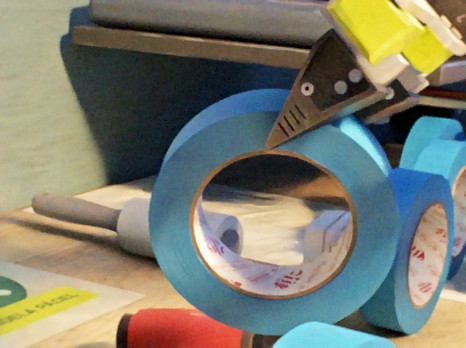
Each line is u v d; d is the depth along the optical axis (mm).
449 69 989
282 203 1243
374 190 525
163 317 720
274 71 1626
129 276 936
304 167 1466
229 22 1076
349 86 482
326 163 522
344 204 1261
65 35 1183
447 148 951
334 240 853
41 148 1176
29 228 1071
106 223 1010
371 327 845
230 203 1226
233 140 521
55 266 952
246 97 534
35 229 1068
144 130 1346
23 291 876
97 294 880
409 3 433
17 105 1132
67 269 945
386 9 434
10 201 1145
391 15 434
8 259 964
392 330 842
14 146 1137
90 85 1236
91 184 1266
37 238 1037
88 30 1147
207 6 1088
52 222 1099
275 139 507
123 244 988
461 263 1008
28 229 1067
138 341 721
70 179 1229
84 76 1224
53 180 1203
